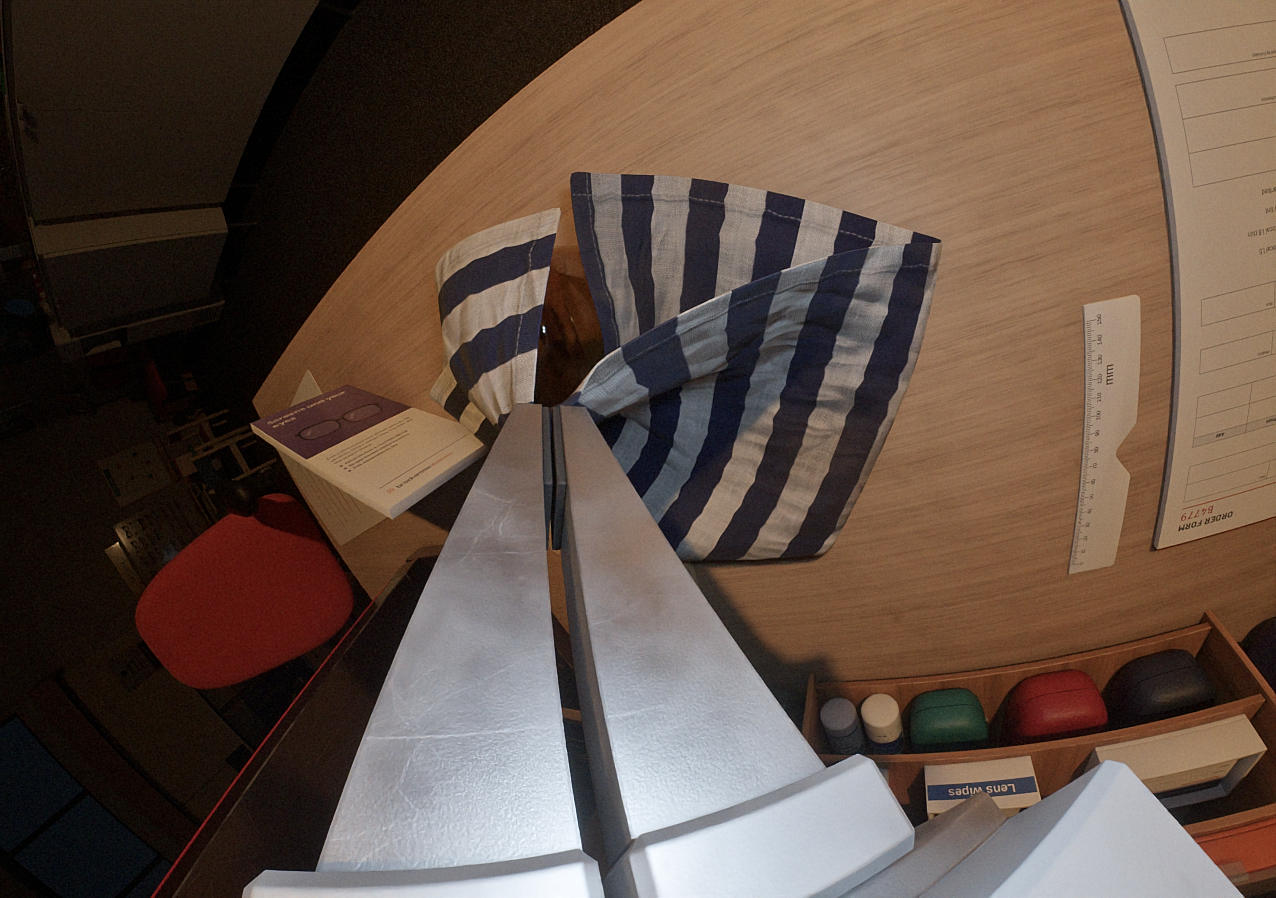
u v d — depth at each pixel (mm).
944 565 216
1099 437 163
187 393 2281
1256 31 75
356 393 325
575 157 199
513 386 117
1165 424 149
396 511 207
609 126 188
